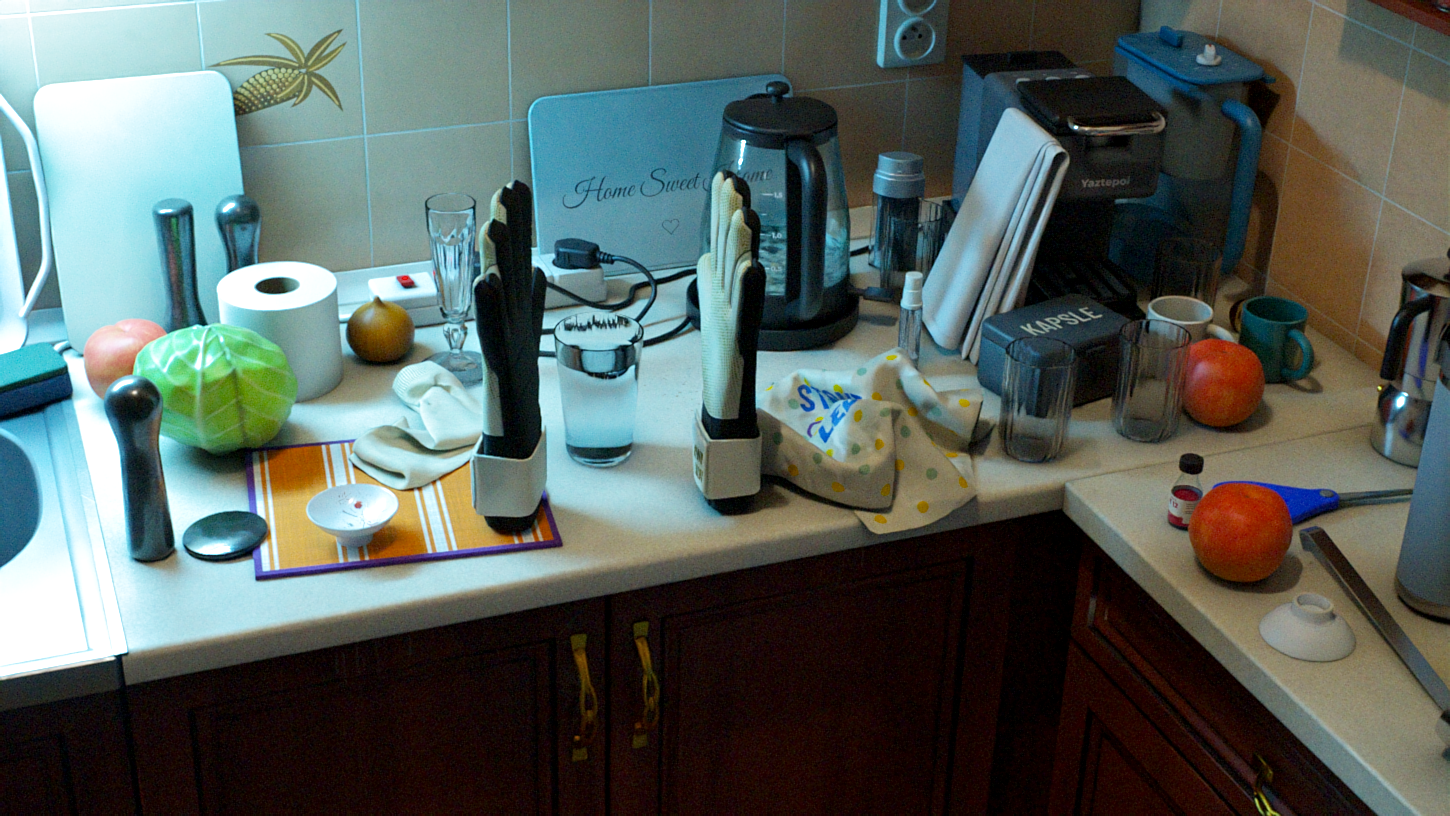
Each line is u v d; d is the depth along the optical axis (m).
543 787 1.770
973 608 1.859
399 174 2.066
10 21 1.856
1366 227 1.993
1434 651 1.571
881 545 1.783
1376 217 1.977
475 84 2.053
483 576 1.628
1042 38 2.283
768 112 1.967
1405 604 1.630
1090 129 1.924
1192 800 1.709
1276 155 2.113
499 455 1.639
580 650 1.703
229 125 1.955
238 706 1.613
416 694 1.675
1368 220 1.989
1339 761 1.470
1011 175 1.952
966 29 2.240
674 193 2.164
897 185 2.147
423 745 1.701
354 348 1.946
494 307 1.527
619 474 1.782
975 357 1.991
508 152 2.100
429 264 2.118
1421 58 1.882
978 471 1.806
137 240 1.947
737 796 1.862
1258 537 1.608
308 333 1.861
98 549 1.646
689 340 2.029
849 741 1.884
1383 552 1.701
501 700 1.711
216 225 1.915
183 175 1.949
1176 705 1.719
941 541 1.808
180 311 1.929
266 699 1.619
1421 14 1.774
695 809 1.850
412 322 1.965
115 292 1.951
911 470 1.747
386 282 2.042
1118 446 1.855
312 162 2.025
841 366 1.986
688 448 1.828
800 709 1.843
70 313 1.939
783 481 1.779
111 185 1.927
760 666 1.802
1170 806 1.763
